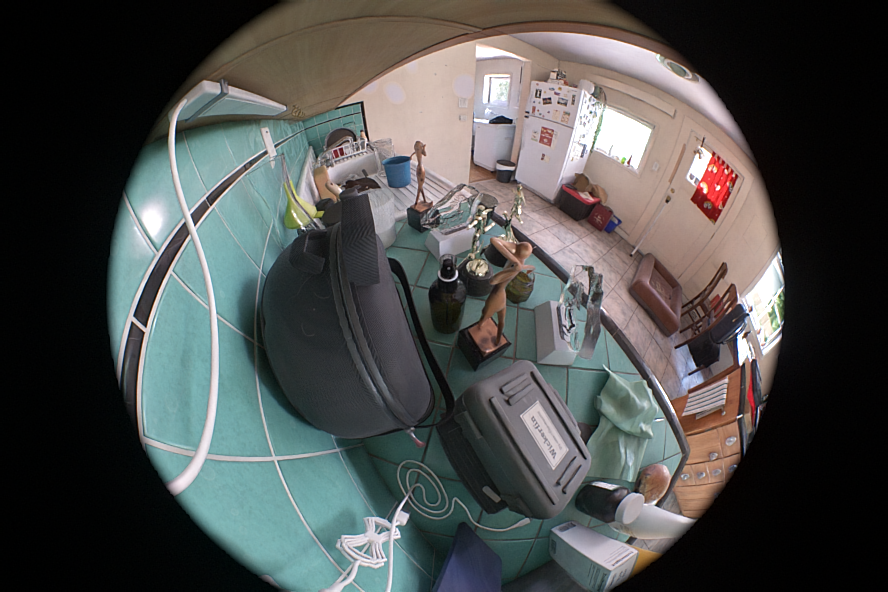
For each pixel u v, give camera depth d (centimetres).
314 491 8.6
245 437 6.4
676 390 87.5
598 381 28.9
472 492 17.0
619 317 138.1
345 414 12.3
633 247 203.0
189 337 5.1
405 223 55.4
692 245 111.6
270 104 11.4
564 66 118.5
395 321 14.2
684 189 93.2
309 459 11.3
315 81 13.7
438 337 35.2
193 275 6.5
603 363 30.9
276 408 11.6
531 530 14.1
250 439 6.7
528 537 13.3
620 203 193.7
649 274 144.1
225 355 8.4
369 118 121.6
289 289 11.8
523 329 36.0
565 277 43.1
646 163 126.2
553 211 234.1
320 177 53.7
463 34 6.7
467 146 192.3
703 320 85.6
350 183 70.9
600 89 101.9
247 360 10.9
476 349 27.7
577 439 17.9
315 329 11.4
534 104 161.8
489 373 31.4
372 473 19.5
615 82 79.8
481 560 9.3
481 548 11.9
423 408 16.9
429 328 36.3
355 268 11.9
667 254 154.3
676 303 122.7
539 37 67.8
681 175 87.9
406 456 23.4
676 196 109.3
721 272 65.0
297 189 46.4
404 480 21.0
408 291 35.0
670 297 133.2
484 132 254.7
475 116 332.1
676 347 110.1
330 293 12.1
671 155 86.4
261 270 18.8
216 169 8.8
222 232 11.0
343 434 13.5
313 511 6.6
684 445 13.3
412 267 45.0
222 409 5.7
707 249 89.0
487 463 17.8
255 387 10.4
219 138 7.6
